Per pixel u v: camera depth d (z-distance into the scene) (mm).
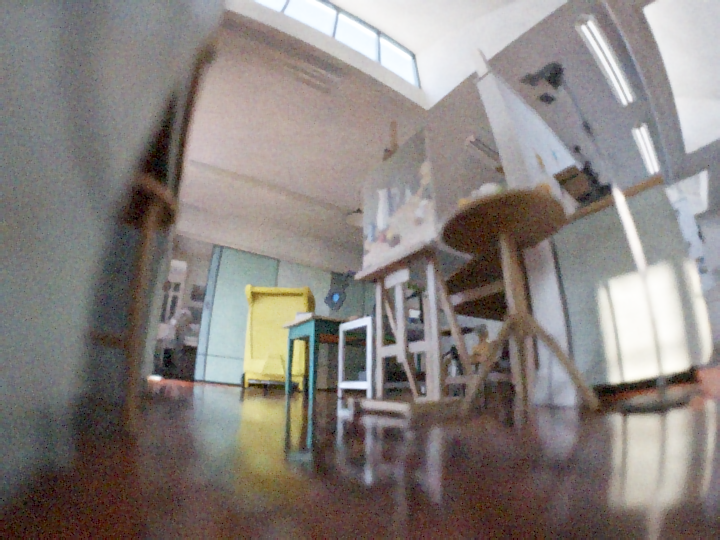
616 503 196
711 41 1466
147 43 223
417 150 1782
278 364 3471
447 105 2765
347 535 230
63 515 115
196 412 971
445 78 2673
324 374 4907
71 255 212
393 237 1801
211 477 349
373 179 2154
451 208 4583
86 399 686
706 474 149
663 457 257
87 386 782
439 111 2845
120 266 987
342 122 3005
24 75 68
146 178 626
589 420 668
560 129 2901
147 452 390
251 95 2597
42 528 80
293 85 2533
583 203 1296
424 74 3021
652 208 984
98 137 206
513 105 1917
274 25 1953
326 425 978
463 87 2530
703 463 176
